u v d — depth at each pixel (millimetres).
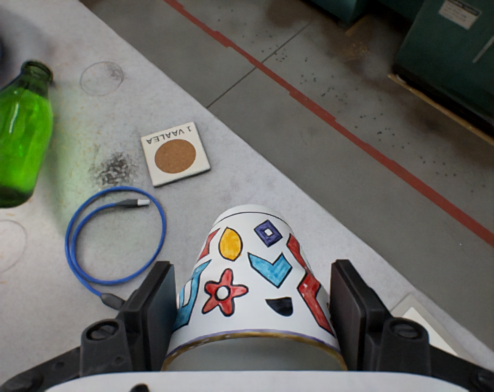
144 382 68
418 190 1337
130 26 1725
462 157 1391
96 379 69
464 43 1226
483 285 1191
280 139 1443
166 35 1695
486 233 1263
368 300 104
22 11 502
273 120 1482
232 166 393
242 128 1469
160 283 120
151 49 1660
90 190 384
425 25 1285
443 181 1351
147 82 444
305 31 1686
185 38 1684
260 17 1731
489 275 1204
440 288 1190
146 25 1725
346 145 1425
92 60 461
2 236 365
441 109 1486
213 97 1538
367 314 100
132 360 97
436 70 1382
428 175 1362
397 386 65
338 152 1412
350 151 1413
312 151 1417
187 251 354
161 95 435
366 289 111
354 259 347
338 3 1586
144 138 401
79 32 482
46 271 349
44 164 399
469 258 1229
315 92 1537
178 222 367
